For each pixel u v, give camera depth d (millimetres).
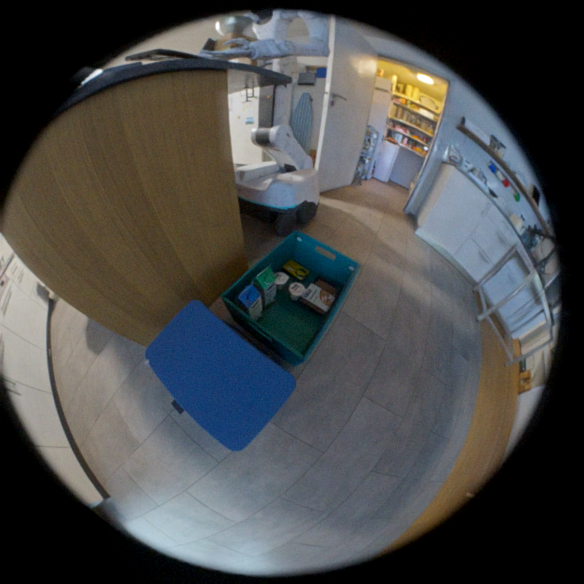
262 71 144
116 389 459
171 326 391
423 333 672
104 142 84
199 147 270
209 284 655
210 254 563
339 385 566
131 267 316
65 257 132
